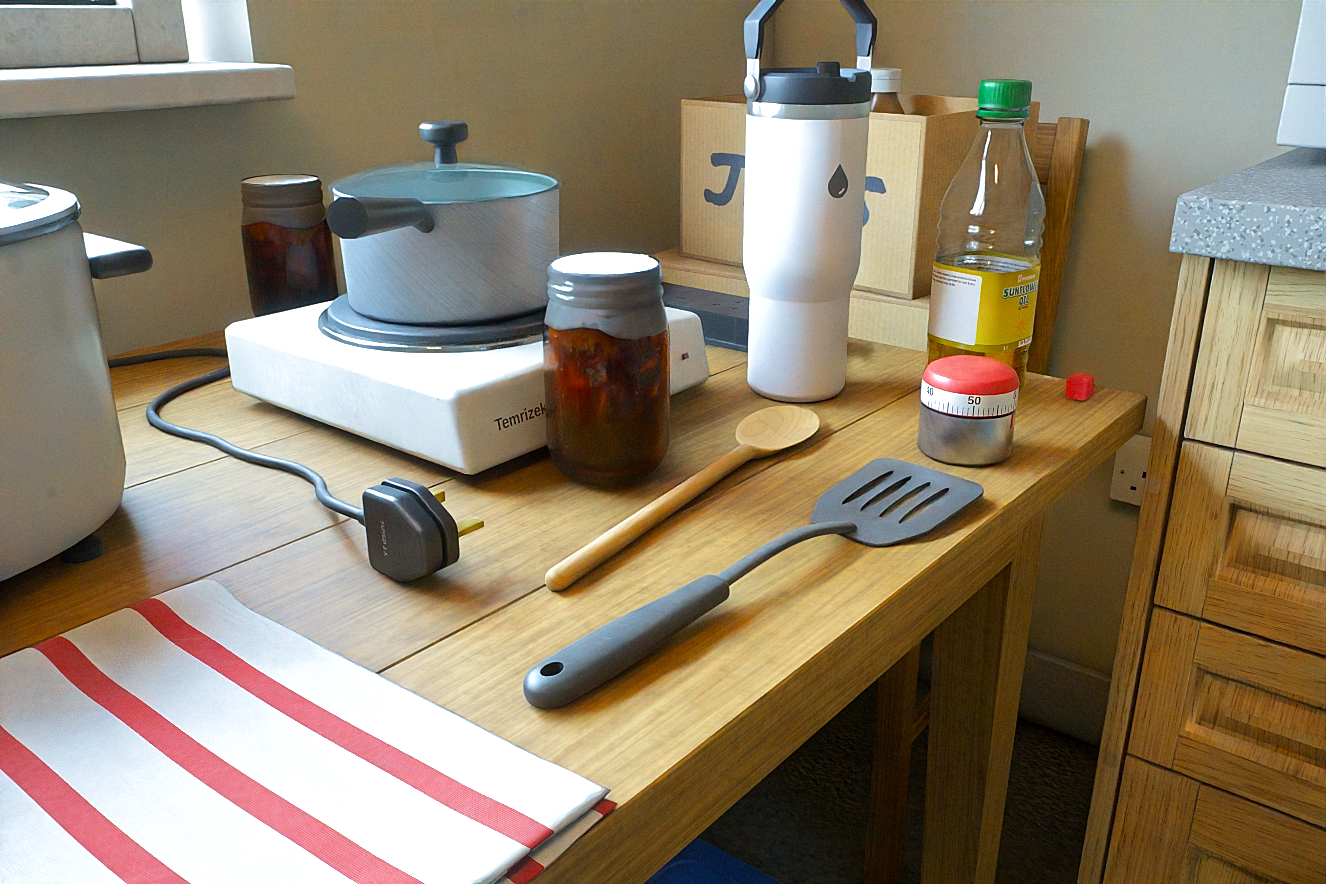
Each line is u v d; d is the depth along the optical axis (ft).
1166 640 2.970
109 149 3.207
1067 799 5.141
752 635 1.760
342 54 3.718
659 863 1.793
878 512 2.147
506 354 2.457
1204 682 2.964
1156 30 4.474
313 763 1.432
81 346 1.933
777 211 2.608
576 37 4.523
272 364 2.603
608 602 1.858
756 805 5.102
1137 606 2.995
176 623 1.734
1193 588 2.885
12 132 3.001
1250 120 4.355
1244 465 2.721
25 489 1.828
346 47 3.723
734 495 2.265
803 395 2.770
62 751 1.455
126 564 1.985
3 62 3.107
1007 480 2.337
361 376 2.389
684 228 4.344
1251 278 2.594
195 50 3.667
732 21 5.278
